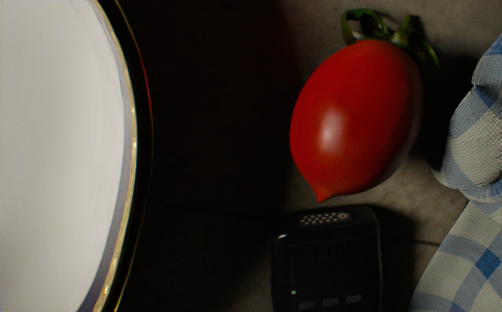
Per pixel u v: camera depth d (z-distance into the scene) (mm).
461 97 338
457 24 316
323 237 330
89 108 276
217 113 310
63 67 268
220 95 305
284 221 335
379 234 342
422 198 366
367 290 355
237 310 375
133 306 355
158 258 343
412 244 381
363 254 341
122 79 242
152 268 346
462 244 389
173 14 281
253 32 294
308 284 343
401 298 402
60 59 266
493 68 311
